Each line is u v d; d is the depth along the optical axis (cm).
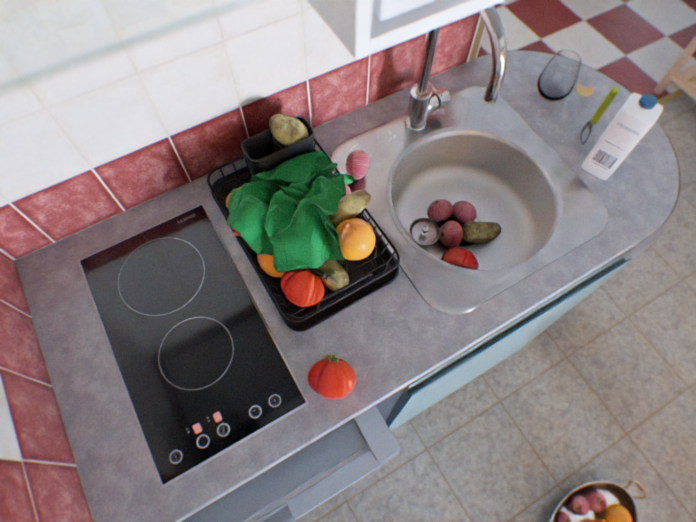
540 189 113.2
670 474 164.2
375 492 161.2
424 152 117.8
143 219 103.6
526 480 163.2
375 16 51.3
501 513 158.6
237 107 97.1
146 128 89.3
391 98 119.9
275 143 100.1
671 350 183.9
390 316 94.2
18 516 60.5
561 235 102.5
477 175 126.2
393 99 119.8
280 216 90.0
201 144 100.0
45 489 69.0
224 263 98.6
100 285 96.2
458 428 170.8
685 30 267.2
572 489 162.0
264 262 89.3
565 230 103.0
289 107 104.8
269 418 85.0
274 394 86.9
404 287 97.0
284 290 88.4
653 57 256.8
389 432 90.3
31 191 87.1
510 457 166.4
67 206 94.4
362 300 95.6
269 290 89.7
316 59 97.5
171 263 98.5
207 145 101.2
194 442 83.1
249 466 81.9
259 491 86.4
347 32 49.3
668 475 164.0
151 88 82.9
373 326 93.2
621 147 99.5
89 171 90.4
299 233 86.4
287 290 87.1
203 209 104.4
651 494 161.3
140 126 88.2
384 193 106.9
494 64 78.3
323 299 85.9
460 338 92.3
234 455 82.6
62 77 73.1
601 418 172.5
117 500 79.3
